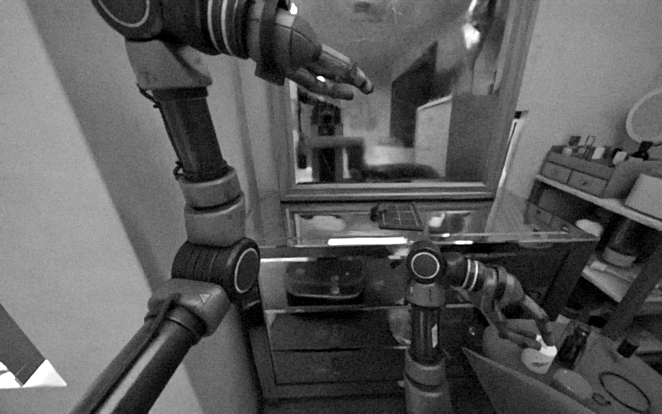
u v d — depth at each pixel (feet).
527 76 2.788
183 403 1.761
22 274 1.227
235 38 0.760
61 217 1.103
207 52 0.821
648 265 2.115
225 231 1.110
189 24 0.726
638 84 2.870
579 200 3.370
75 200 1.071
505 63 2.474
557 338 1.833
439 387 1.481
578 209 3.431
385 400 3.256
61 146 0.972
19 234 1.131
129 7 0.701
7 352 1.504
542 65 2.745
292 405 3.204
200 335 0.975
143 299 1.328
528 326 1.941
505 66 2.481
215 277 1.081
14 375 1.528
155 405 1.759
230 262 1.099
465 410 3.154
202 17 0.738
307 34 0.787
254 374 3.006
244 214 1.211
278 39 0.761
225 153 2.269
